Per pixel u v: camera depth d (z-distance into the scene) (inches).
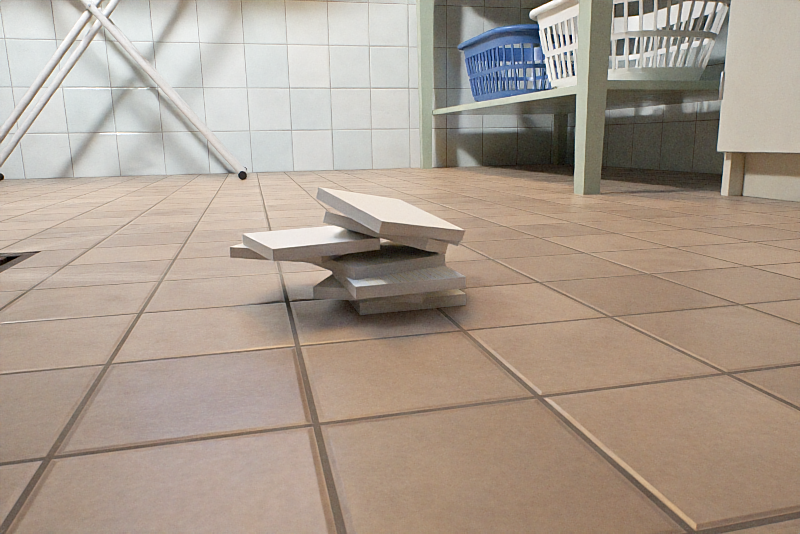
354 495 7.83
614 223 31.58
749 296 17.04
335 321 15.34
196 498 7.82
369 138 92.13
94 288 19.29
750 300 16.63
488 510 7.47
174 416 10.17
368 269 15.79
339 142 91.17
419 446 9.04
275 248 14.87
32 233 31.51
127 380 11.76
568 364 12.19
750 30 40.35
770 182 41.90
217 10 83.65
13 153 81.22
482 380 11.46
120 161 84.52
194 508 7.61
